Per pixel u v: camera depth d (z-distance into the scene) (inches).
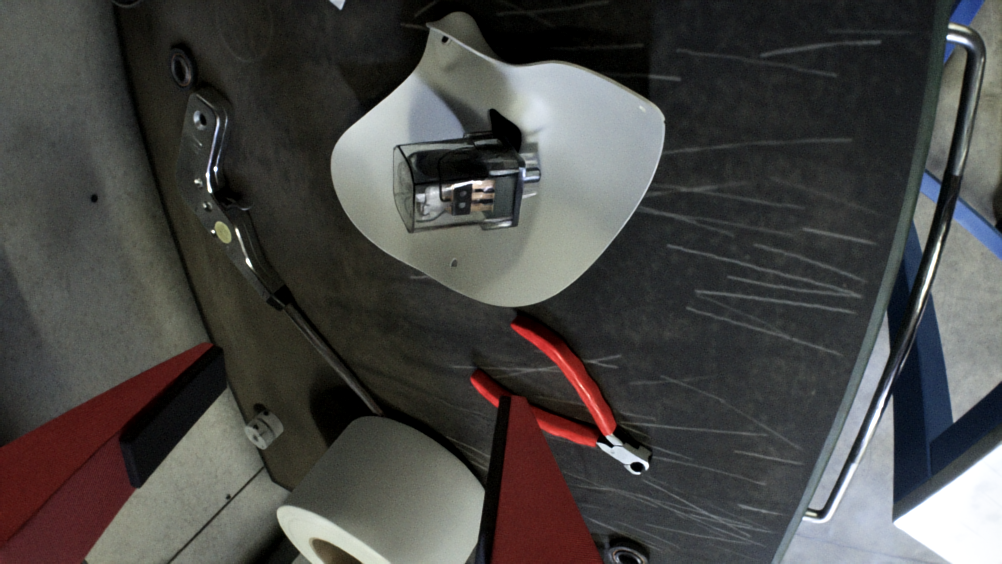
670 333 12.58
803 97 8.87
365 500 16.45
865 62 8.04
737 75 9.24
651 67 9.89
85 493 2.59
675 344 12.66
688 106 9.94
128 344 20.47
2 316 15.25
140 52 16.41
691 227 11.10
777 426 12.42
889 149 8.52
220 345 23.30
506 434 3.61
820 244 9.98
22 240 15.60
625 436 14.56
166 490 23.06
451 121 12.31
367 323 17.46
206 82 15.52
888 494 53.62
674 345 12.68
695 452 13.97
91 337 18.86
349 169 12.94
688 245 11.33
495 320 14.86
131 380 3.43
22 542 2.03
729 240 10.85
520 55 10.93
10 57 13.56
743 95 9.36
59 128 16.02
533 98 10.59
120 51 17.39
